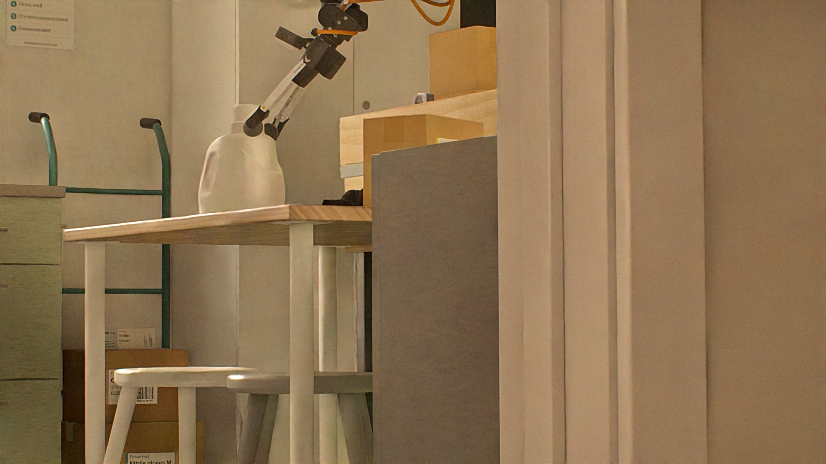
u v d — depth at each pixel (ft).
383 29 18.695
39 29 18.364
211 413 18.174
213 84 18.270
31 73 18.309
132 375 12.352
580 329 4.118
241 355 17.722
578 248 4.129
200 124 18.496
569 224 4.158
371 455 11.692
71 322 18.419
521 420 4.297
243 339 17.740
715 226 4.207
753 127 4.279
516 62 4.340
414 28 18.887
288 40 12.033
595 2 4.094
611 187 4.058
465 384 5.982
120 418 12.596
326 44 11.986
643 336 4.028
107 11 18.755
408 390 6.266
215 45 18.250
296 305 10.568
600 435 4.051
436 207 6.143
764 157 4.293
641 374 4.021
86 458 13.041
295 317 10.567
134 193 18.165
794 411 4.309
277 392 11.008
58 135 18.429
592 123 4.095
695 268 4.112
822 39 4.404
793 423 4.306
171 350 17.439
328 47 11.989
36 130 18.312
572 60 4.160
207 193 12.196
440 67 14.386
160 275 18.938
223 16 18.116
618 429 4.033
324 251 14.059
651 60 4.072
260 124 11.982
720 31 4.239
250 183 11.938
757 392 4.252
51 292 16.310
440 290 6.114
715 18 4.233
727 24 4.251
